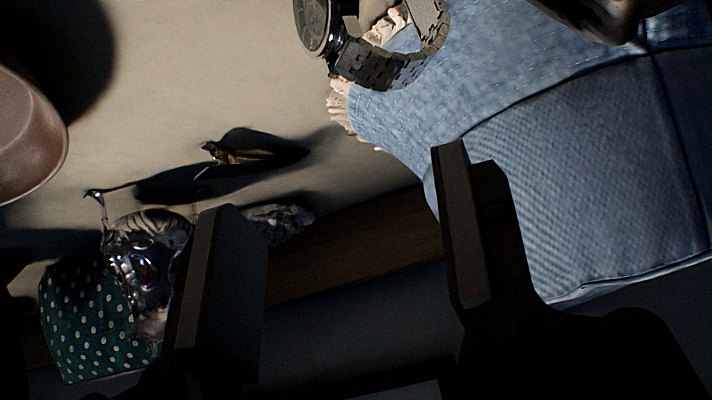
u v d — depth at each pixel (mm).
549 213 221
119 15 199
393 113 274
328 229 524
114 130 281
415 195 500
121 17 200
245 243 128
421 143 273
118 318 423
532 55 218
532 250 229
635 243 204
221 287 114
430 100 251
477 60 228
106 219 347
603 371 71
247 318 120
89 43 209
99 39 208
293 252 533
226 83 267
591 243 212
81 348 435
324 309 542
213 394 103
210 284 110
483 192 103
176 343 104
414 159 291
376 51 163
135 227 339
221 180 385
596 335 74
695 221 198
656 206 202
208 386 102
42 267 475
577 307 458
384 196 511
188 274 114
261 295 129
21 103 223
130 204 385
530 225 227
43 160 248
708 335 412
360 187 474
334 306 539
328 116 330
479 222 99
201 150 331
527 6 211
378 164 430
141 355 429
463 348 81
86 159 303
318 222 530
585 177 212
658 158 203
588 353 78
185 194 393
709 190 199
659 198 202
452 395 77
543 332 80
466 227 95
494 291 90
